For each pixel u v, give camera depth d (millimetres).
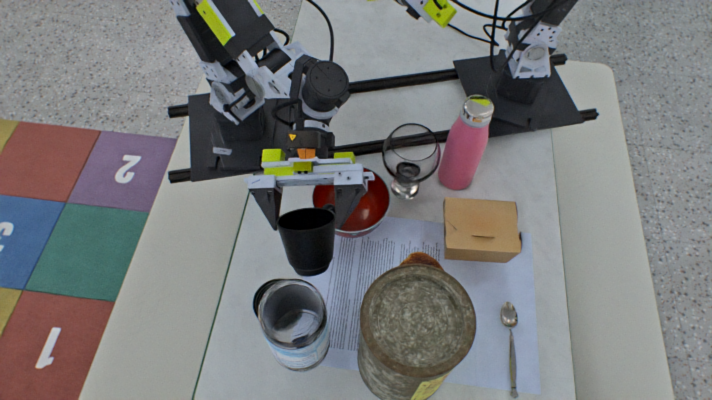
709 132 1959
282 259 939
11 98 1987
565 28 2250
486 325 881
